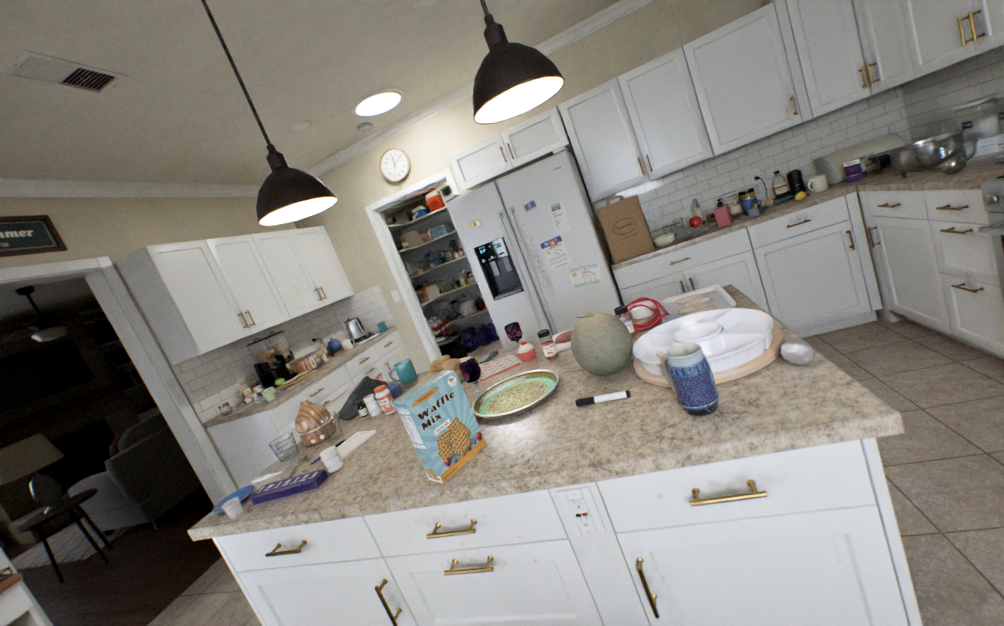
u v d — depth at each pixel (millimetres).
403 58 2577
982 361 1930
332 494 1053
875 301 2511
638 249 2819
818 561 748
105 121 2077
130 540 3727
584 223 2690
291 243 3641
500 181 2759
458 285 5870
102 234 2621
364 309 4236
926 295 2114
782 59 2560
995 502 1311
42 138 2028
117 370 6581
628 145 2923
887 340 2368
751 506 745
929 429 1672
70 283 4650
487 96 994
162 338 2705
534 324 2964
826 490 703
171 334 2673
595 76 3143
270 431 2669
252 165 3319
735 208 2895
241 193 3681
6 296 4257
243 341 3279
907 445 1637
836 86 2534
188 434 2741
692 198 3184
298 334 3810
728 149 2762
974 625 1042
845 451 678
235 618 2142
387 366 3892
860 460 676
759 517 749
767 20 2530
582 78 3170
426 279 6235
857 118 2793
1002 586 1096
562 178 2651
